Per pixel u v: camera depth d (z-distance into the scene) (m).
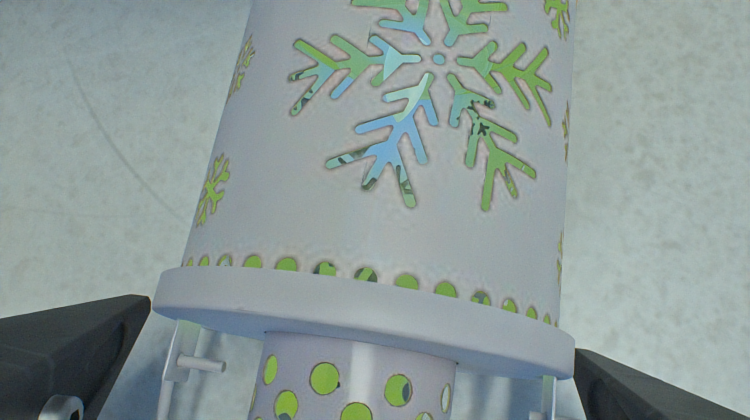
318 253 0.072
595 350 0.133
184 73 0.168
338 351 0.084
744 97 0.147
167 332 0.145
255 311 0.068
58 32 0.178
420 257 0.072
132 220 0.156
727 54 0.151
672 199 0.141
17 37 0.179
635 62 0.154
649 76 0.152
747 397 0.126
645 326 0.133
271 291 0.069
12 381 0.057
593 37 0.157
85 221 0.157
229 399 0.138
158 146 0.162
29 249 0.157
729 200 0.140
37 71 0.175
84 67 0.173
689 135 0.146
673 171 0.143
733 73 0.150
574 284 0.138
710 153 0.144
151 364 0.143
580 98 0.152
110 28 0.176
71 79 0.172
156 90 0.168
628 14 0.158
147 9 0.177
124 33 0.175
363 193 0.074
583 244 0.140
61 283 0.152
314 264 0.071
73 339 0.070
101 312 0.083
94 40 0.176
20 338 0.068
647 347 0.132
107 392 0.081
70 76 0.173
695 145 0.145
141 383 0.142
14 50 0.178
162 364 0.143
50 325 0.074
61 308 0.082
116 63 0.172
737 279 0.134
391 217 0.073
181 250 0.152
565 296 0.137
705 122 0.146
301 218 0.074
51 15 0.181
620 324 0.134
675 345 0.131
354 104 0.078
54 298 0.151
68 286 0.152
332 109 0.079
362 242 0.072
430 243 0.073
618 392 0.084
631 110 0.150
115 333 0.083
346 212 0.073
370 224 0.072
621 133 0.148
